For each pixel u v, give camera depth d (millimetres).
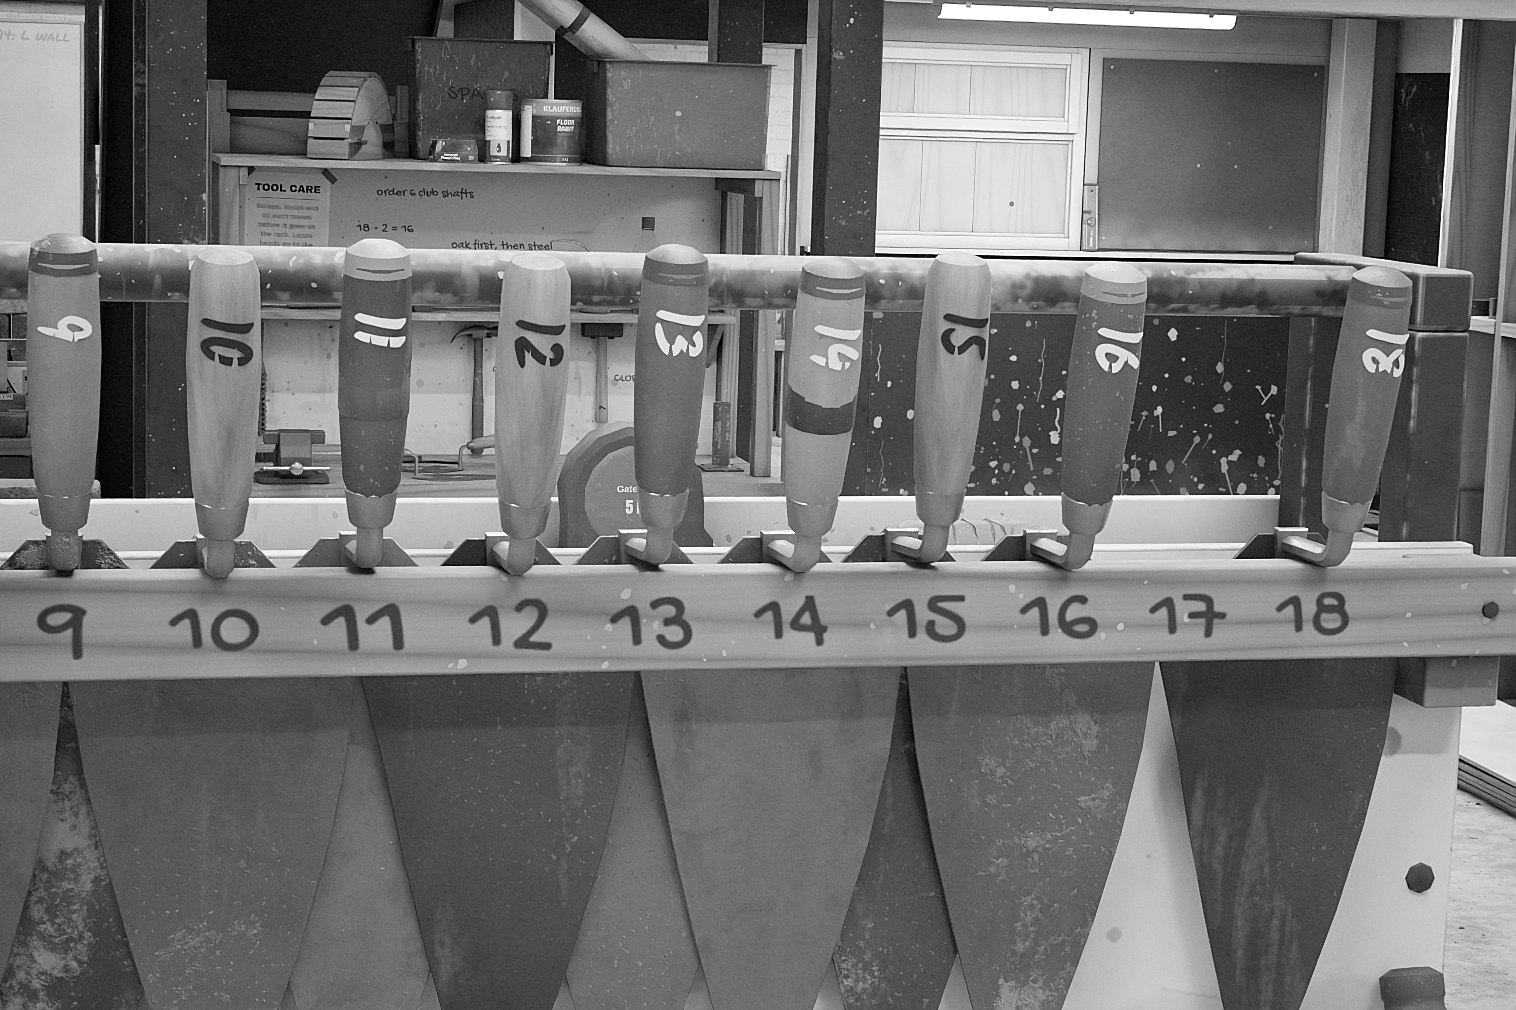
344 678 1250
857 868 1322
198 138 6279
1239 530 1542
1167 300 1419
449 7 14612
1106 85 12342
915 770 1330
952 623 1277
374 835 1271
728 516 1471
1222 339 12665
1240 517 1541
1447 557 1354
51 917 1240
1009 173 12350
